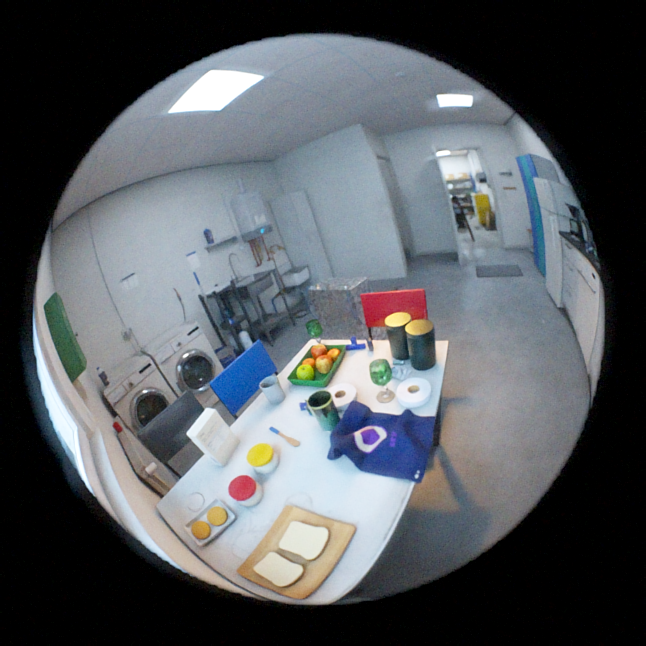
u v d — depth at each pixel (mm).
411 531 794
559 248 1373
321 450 692
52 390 362
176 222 2504
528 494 552
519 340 1660
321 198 3902
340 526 425
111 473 379
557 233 1320
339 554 348
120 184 1654
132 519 233
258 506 541
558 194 1058
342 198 3727
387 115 2595
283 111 1906
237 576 285
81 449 339
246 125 1971
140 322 2174
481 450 1049
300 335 3215
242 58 659
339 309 1854
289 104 1763
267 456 657
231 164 3125
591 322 778
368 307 1564
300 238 3915
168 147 1609
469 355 1810
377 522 421
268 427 851
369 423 732
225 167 3039
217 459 691
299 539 401
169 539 343
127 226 1955
